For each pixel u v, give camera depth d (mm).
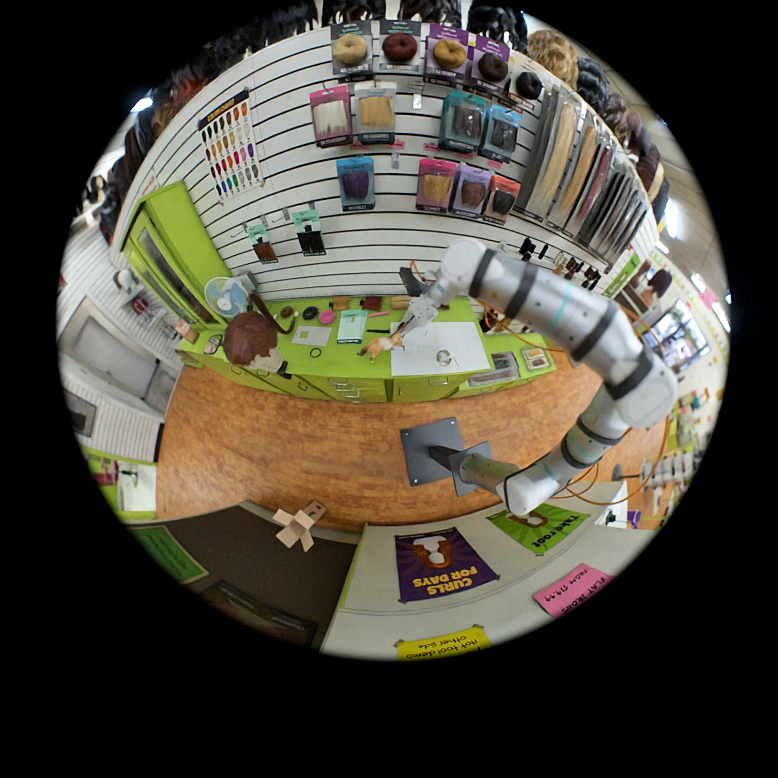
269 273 697
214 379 1249
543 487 149
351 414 1264
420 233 597
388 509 735
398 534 496
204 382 1184
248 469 746
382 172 394
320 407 1279
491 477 305
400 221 555
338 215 527
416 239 621
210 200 289
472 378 1029
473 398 1351
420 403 1344
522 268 187
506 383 1098
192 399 981
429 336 726
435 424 1207
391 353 669
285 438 1042
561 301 139
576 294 124
